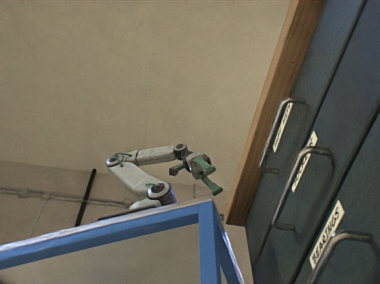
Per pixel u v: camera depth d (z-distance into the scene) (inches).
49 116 146.90
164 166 159.56
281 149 31.38
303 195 26.02
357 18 22.99
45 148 154.39
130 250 35.94
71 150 155.00
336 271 20.80
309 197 25.09
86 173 159.37
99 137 151.92
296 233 26.28
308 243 24.49
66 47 133.03
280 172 30.84
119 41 131.97
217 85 140.66
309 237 24.35
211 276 27.14
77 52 133.94
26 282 37.91
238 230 149.71
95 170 159.28
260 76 139.00
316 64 27.21
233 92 142.19
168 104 144.55
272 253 30.10
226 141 153.37
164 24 129.06
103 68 136.98
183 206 33.25
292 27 29.44
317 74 26.77
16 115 146.60
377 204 18.15
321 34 27.23
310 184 25.21
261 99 33.62
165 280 38.13
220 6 126.22
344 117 22.23
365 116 20.17
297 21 29.21
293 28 29.48
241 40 132.08
